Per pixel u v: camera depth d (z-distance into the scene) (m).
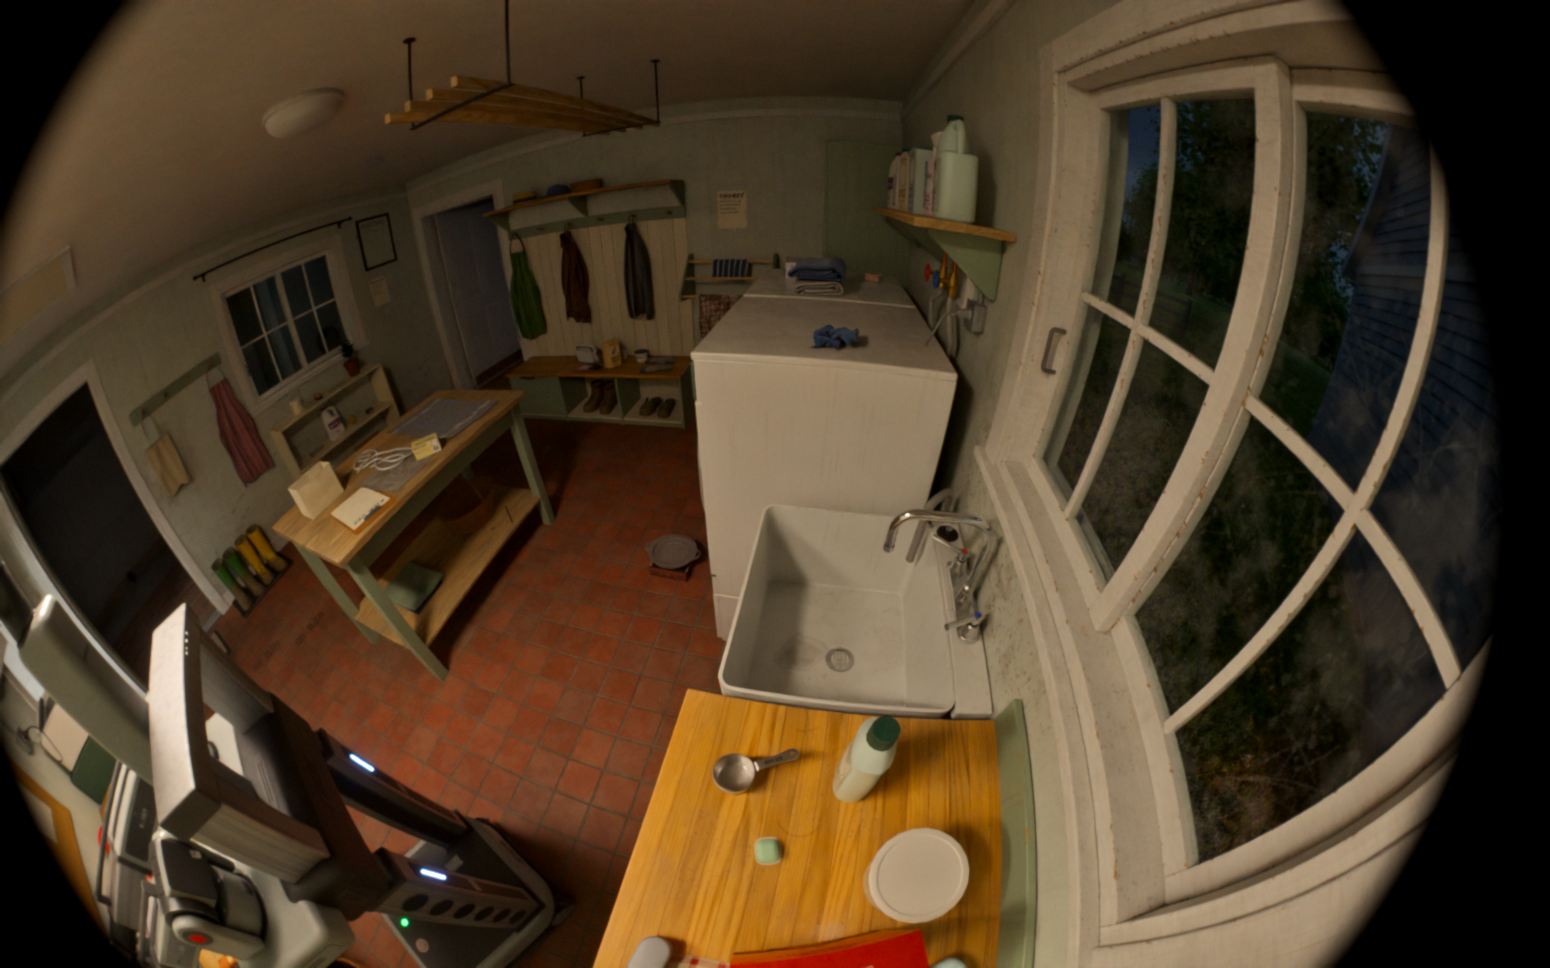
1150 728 0.348
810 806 0.596
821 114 2.209
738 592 1.661
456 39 0.754
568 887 1.008
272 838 0.218
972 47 0.775
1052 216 0.605
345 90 0.732
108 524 1.324
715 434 1.266
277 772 0.360
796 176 2.522
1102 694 0.432
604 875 1.062
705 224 2.852
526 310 3.473
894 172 1.646
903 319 1.392
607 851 1.138
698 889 0.484
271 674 1.463
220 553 1.734
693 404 3.593
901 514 0.848
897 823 0.551
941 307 1.529
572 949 0.815
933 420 1.087
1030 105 0.573
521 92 0.850
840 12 0.909
